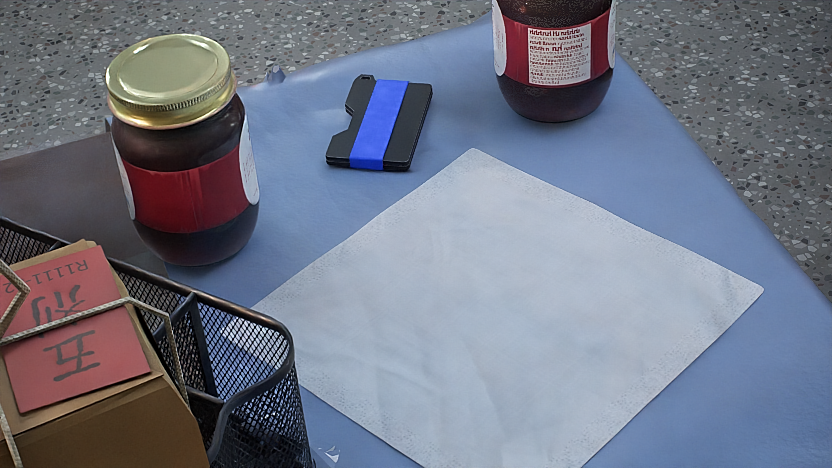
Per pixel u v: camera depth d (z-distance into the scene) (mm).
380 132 1057
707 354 897
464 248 974
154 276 828
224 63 919
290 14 2992
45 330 568
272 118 1094
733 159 2577
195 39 940
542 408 872
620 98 1084
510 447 851
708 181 1008
